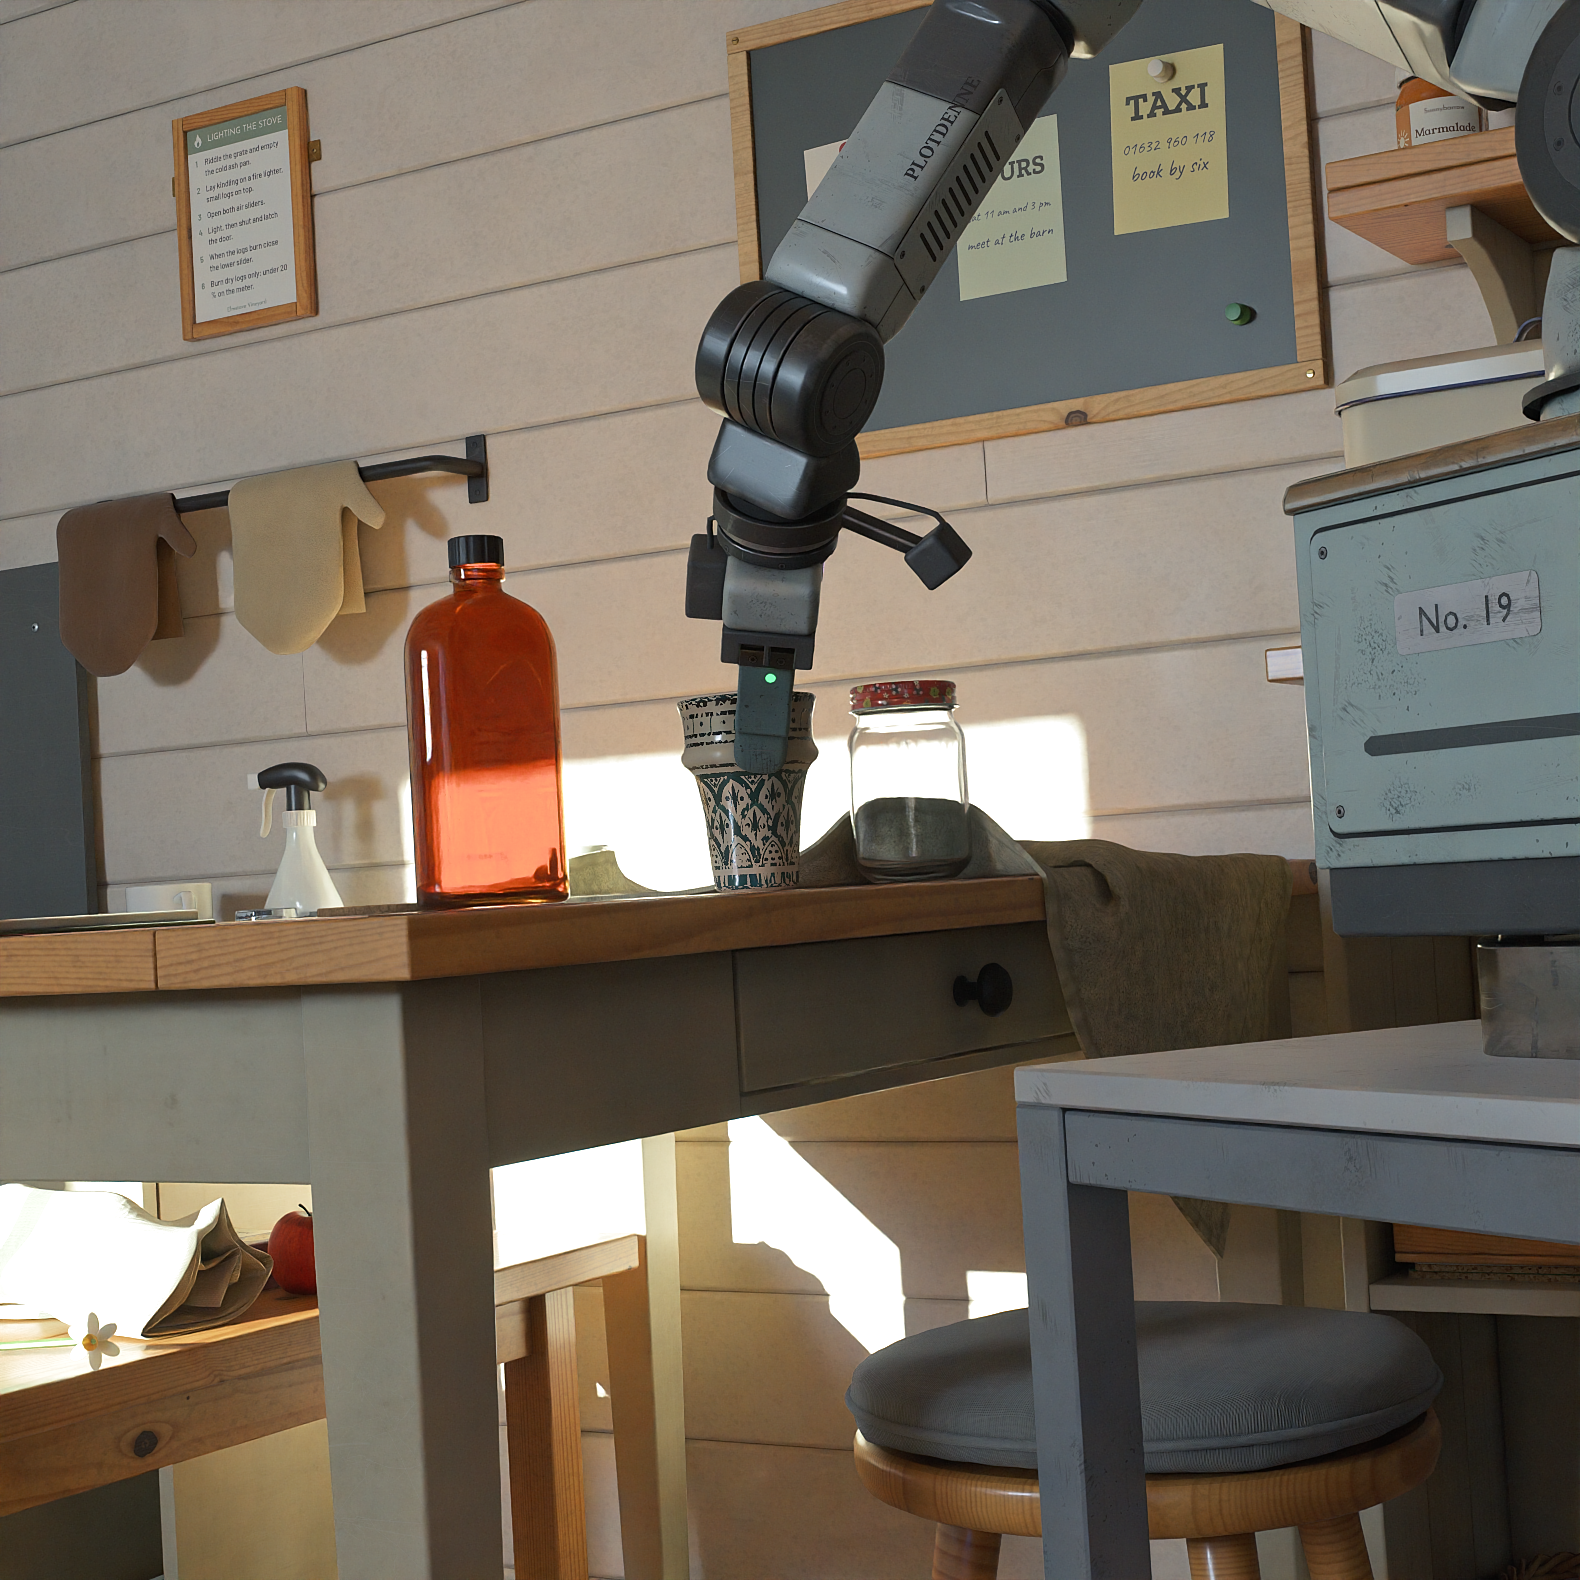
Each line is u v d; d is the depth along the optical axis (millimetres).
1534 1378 2058
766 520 1331
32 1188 2037
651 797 2511
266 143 2758
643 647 2517
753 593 1333
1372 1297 1825
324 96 2728
